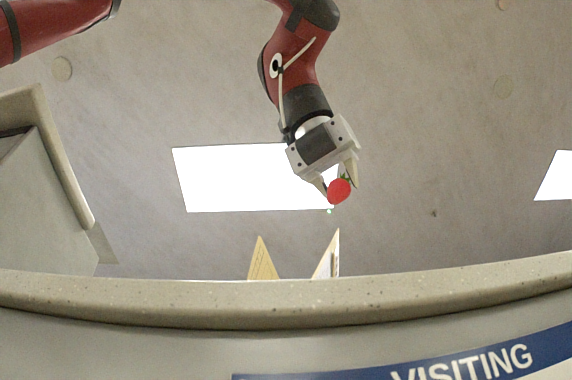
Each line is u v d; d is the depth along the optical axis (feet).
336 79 6.704
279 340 0.740
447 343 0.714
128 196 8.432
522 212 9.580
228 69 6.456
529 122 7.369
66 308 0.718
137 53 6.036
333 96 6.954
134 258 10.087
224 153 7.727
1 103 1.460
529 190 8.951
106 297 0.730
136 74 6.328
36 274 0.760
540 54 6.126
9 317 0.710
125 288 0.755
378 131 7.542
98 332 0.723
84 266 2.128
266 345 0.730
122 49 5.935
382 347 0.720
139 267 10.389
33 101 1.495
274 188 8.464
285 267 10.561
